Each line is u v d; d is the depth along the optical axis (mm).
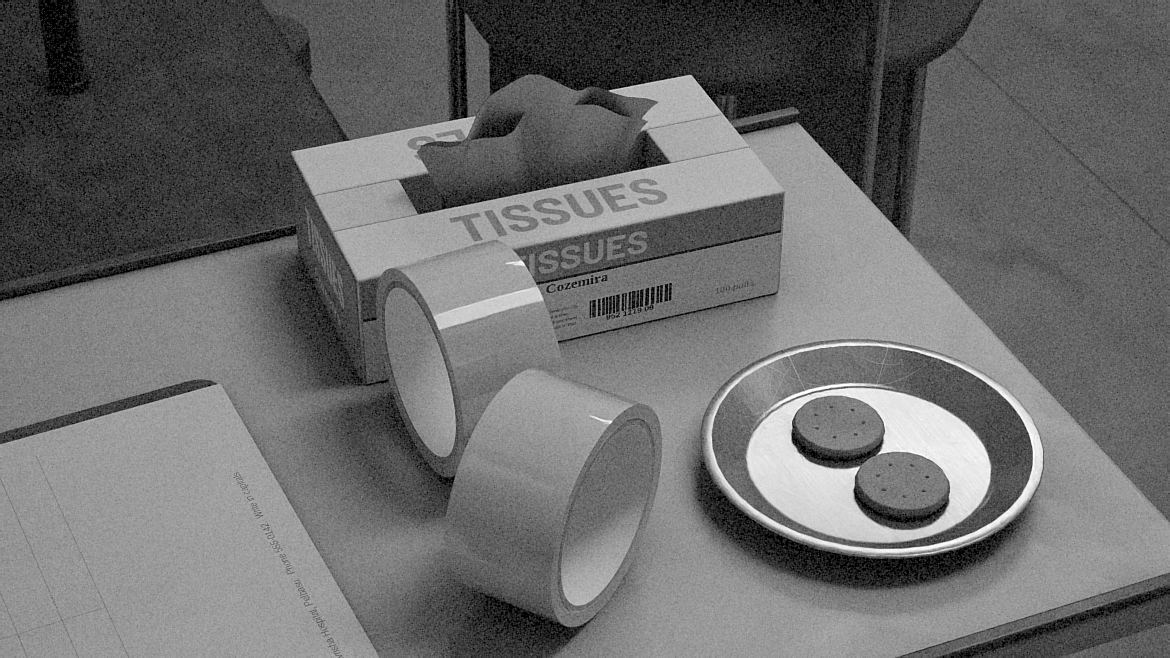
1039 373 2695
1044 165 3050
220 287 1146
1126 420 2627
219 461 1033
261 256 1167
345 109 3153
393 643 949
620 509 979
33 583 969
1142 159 3063
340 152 1132
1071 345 2739
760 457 1037
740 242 1115
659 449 971
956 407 1064
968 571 984
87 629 948
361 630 948
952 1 1735
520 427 915
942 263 2871
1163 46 3300
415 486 1027
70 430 1050
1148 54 3282
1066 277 2848
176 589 967
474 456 914
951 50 3287
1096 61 3265
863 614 963
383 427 1059
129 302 1135
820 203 1207
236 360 1099
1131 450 2585
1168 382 2683
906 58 1730
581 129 1105
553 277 1087
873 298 1141
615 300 1108
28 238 1496
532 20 1718
